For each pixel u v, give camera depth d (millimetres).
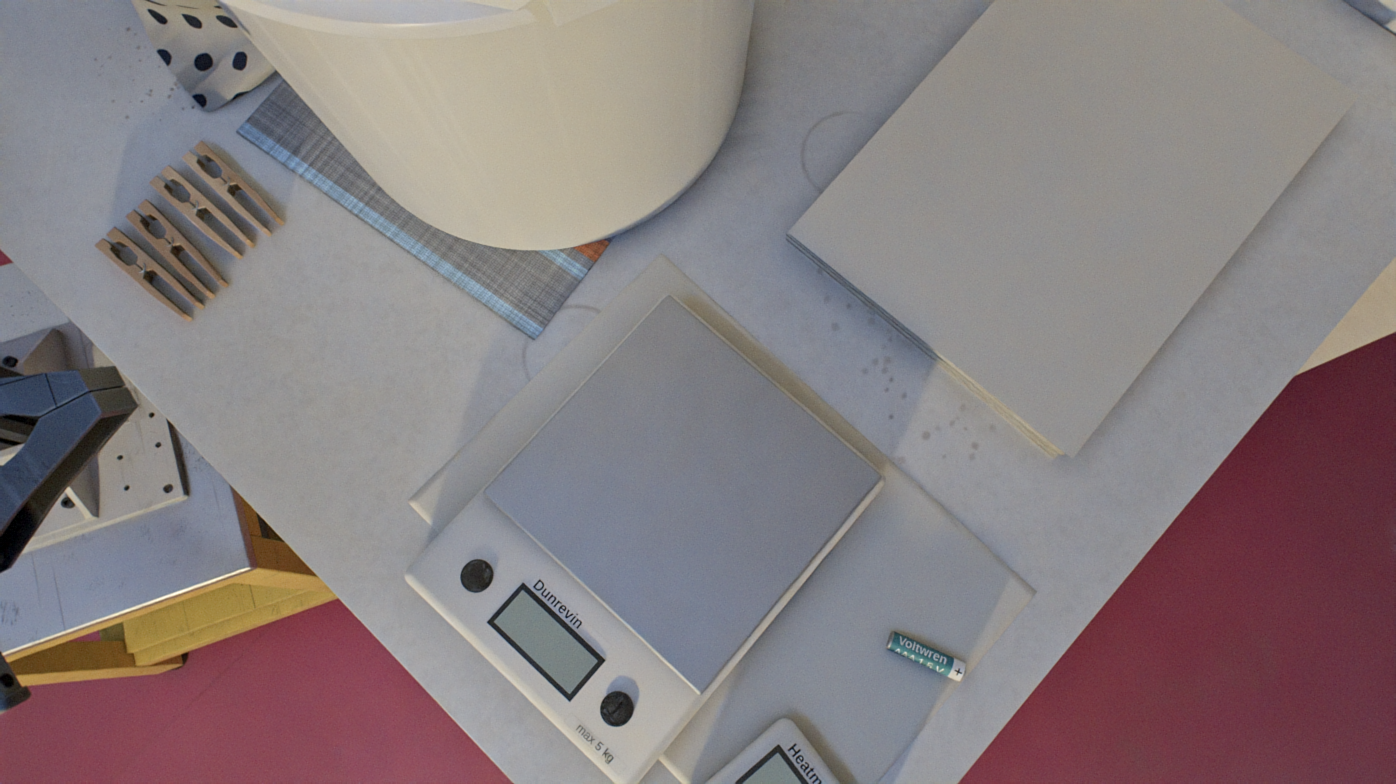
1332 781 1366
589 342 624
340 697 1382
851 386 618
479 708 572
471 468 604
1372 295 846
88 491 958
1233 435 613
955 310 611
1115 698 1388
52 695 1382
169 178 638
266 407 613
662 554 564
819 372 620
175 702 1380
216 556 962
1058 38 657
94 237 639
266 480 602
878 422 613
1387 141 660
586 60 431
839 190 630
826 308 631
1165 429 613
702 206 647
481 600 564
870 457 608
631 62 451
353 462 605
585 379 598
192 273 628
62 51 669
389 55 404
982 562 593
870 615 585
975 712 573
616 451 578
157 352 621
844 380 619
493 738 568
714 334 596
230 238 639
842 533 577
